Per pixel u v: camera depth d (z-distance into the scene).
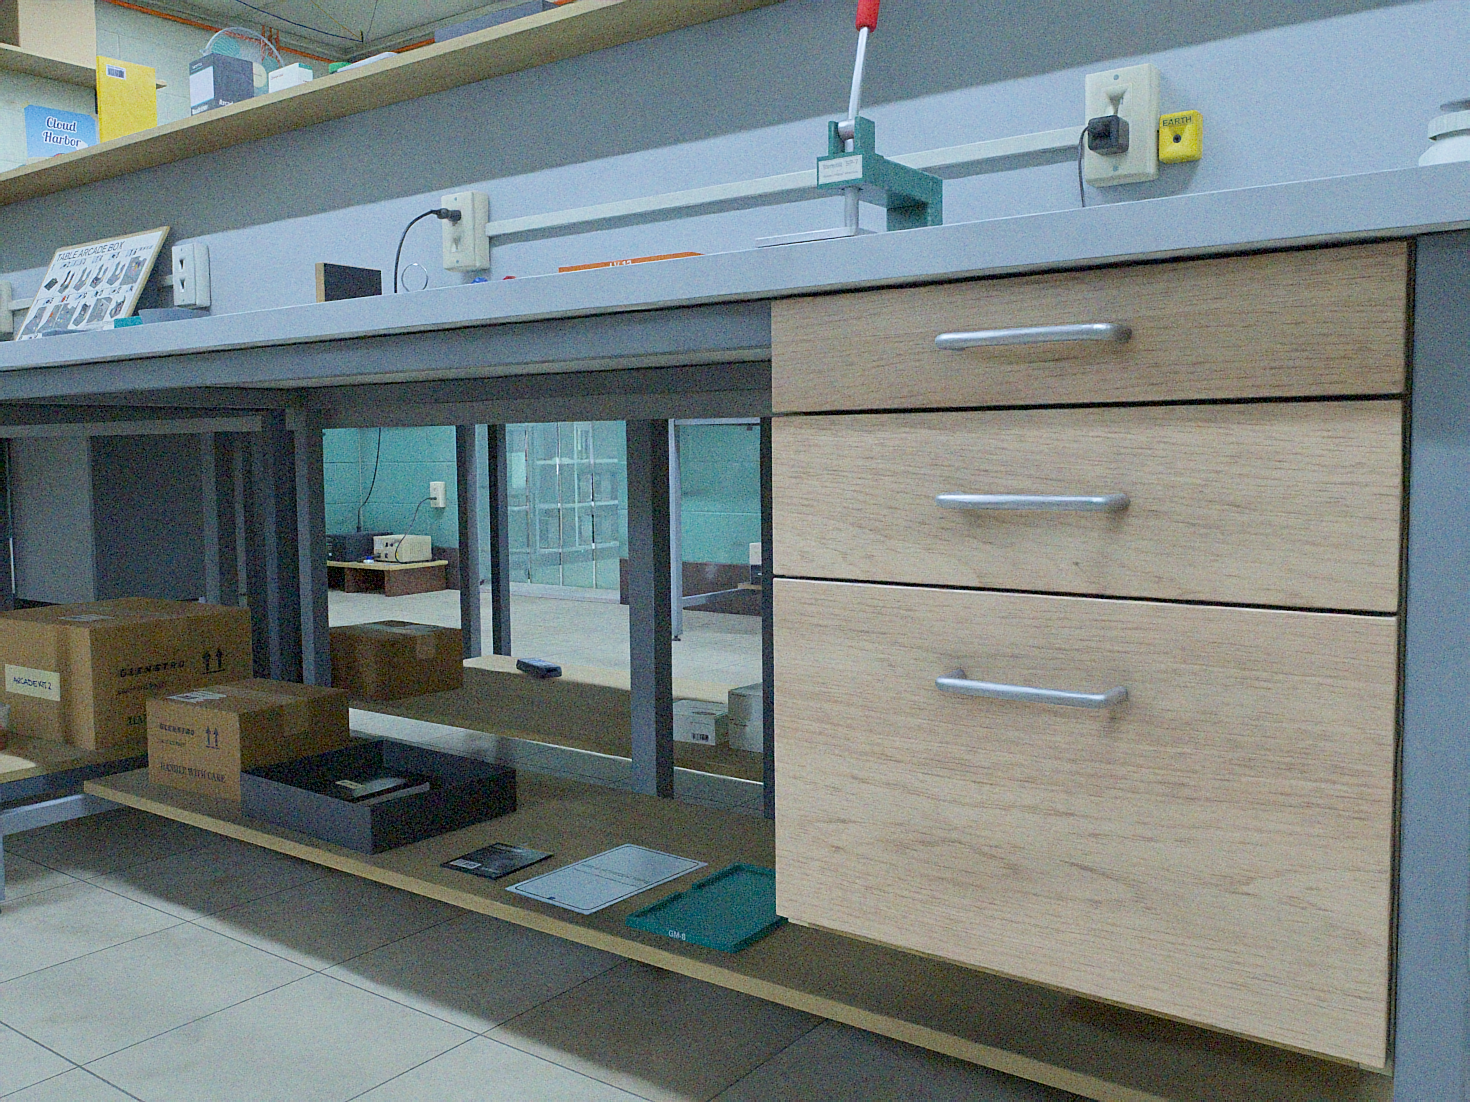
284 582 2.287
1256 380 0.731
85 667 2.043
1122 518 0.783
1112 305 0.778
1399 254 0.683
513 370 1.787
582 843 1.605
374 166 2.134
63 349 1.489
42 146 5.040
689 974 1.240
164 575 3.127
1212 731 0.758
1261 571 0.736
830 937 1.289
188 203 2.471
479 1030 1.441
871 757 0.901
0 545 3.216
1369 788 0.709
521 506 6.908
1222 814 0.758
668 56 1.751
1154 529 0.771
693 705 2.132
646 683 1.852
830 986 1.172
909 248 0.825
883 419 0.878
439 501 5.926
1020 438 0.819
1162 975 0.786
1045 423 0.808
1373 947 0.713
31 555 3.178
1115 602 0.789
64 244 2.765
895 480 0.875
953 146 1.507
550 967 1.613
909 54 1.533
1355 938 0.718
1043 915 0.830
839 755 0.917
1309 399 1.230
